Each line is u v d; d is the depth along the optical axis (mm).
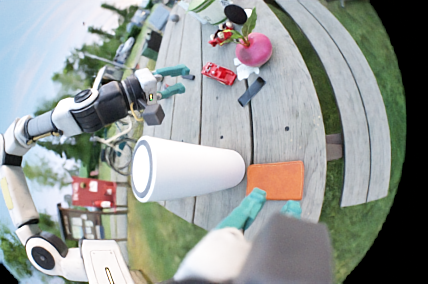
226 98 300
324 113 481
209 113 335
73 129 181
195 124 370
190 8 336
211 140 311
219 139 292
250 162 222
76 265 87
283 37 186
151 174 116
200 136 353
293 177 138
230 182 192
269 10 208
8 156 106
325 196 360
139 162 149
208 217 254
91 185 2394
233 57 301
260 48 192
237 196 219
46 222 7252
